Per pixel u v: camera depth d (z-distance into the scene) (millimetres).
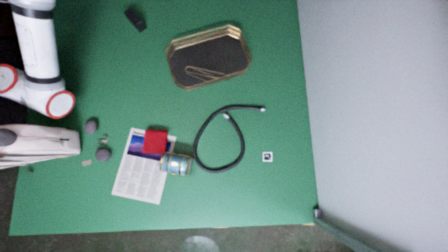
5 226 1659
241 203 876
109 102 943
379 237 544
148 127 926
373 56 550
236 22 1041
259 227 1714
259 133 936
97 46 994
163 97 955
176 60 982
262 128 941
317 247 1698
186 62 981
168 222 853
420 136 426
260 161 912
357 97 618
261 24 1043
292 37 1035
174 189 879
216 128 935
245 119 947
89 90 951
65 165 884
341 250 1699
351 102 647
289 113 958
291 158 919
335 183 749
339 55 706
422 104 420
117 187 873
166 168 813
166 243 1670
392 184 498
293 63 1007
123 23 1021
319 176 870
